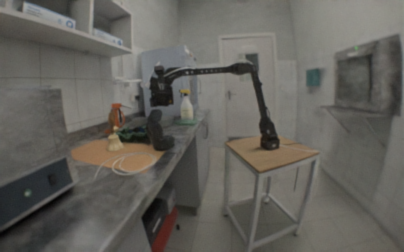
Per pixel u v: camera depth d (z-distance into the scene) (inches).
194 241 35.56
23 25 12.57
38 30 15.15
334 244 24.24
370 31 29.66
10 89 6.94
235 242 33.87
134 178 14.47
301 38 78.41
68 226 7.30
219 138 108.46
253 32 93.42
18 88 7.52
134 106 50.28
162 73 25.46
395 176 21.71
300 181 56.22
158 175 15.12
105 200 10.71
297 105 92.83
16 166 6.74
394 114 24.17
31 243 5.03
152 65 49.20
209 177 70.44
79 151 21.34
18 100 7.33
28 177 7.44
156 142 21.15
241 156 31.86
